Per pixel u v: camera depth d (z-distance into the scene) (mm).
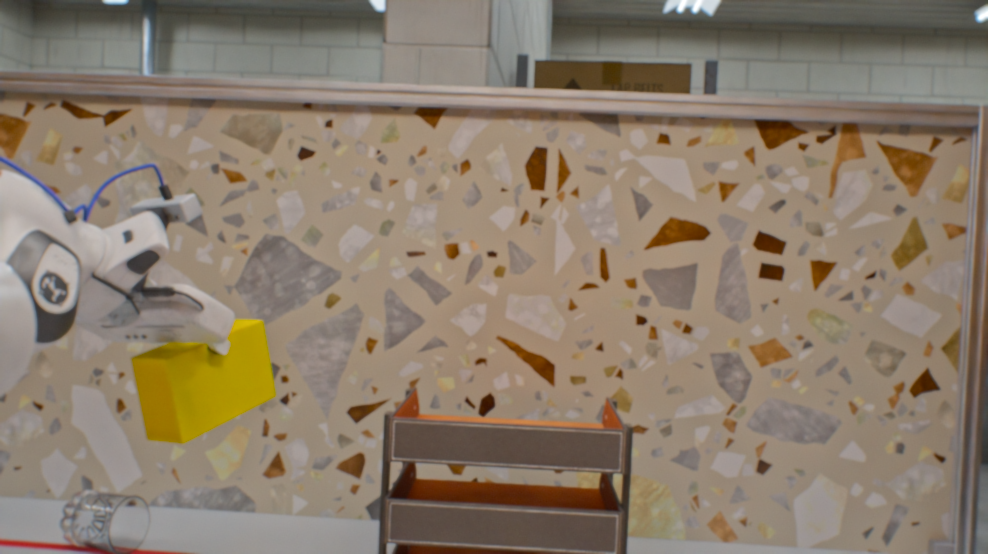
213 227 1580
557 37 6710
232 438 1585
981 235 1483
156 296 1027
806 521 1531
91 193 1591
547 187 1545
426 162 1556
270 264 1575
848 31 6570
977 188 1475
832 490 1527
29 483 1608
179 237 1584
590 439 1127
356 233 1565
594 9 6442
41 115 1594
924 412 1516
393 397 1567
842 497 1526
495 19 1823
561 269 1546
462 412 1561
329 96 1534
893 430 1519
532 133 1544
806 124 1518
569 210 1543
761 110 1492
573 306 1546
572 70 2492
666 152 1532
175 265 1585
